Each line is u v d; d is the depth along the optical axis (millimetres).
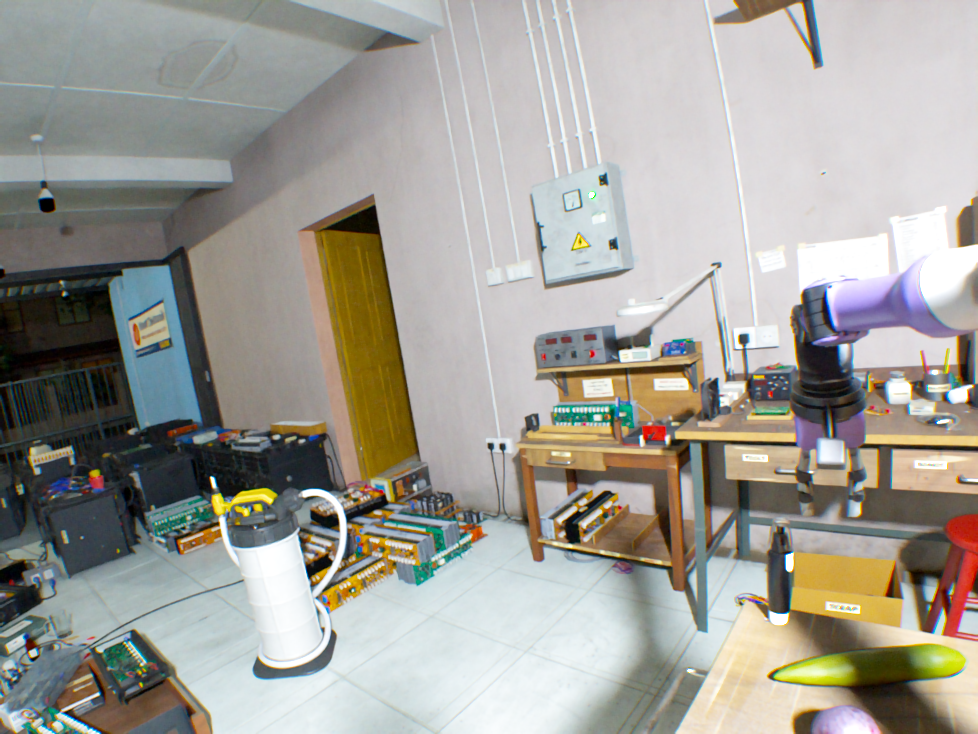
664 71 2001
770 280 1933
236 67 3067
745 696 467
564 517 2475
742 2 1577
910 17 1401
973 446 1103
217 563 3238
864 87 1535
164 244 6174
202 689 1938
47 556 3850
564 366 2528
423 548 2523
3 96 2664
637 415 2376
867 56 1504
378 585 2615
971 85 1348
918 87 1433
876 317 328
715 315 2122
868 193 1615
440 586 2497
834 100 1610
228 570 3101
